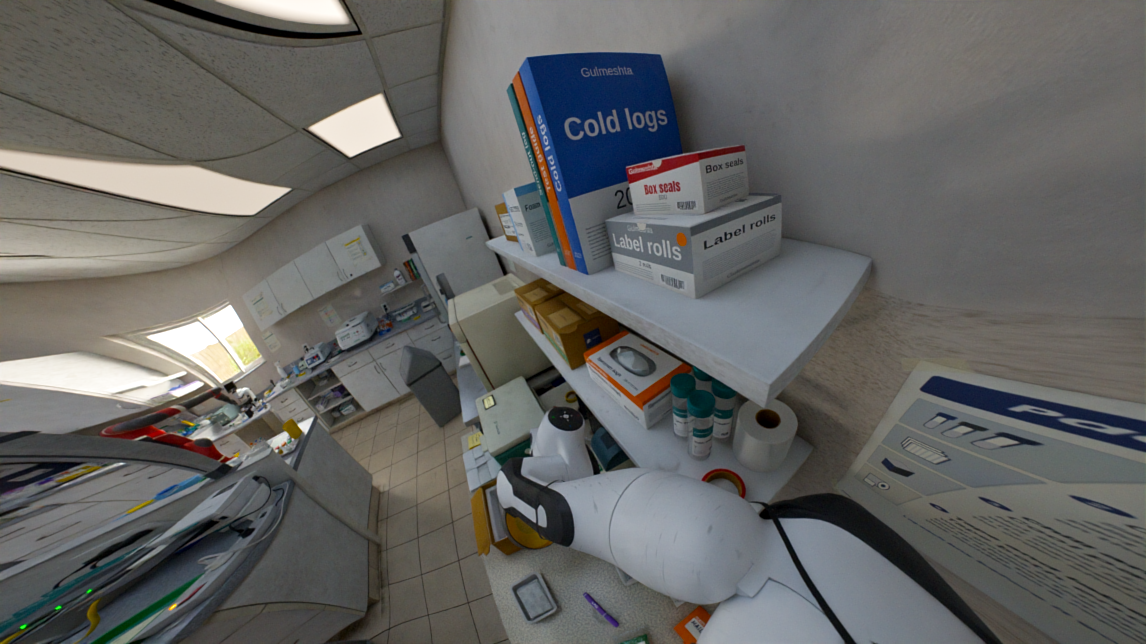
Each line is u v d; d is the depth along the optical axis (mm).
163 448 845
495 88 803
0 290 1745
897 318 174
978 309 134
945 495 182
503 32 559
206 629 676
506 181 1193
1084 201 111
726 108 256
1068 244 115
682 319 195
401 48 885
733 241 206
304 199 2381
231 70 668
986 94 114
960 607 103
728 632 111
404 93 1399
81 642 729
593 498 257
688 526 161
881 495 224
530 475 398
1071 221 113
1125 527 144
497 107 871
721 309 191
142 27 593
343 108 1181
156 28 594
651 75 269
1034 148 112
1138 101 104
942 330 147
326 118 1167
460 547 1500
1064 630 182
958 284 135
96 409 1901
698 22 203
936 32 117
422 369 2352
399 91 1339
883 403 206
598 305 282
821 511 144
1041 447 143
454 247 2133
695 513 166
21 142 831
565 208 304
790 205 251
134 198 1084
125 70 659
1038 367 132
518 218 498
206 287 2056
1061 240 116
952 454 168
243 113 793
